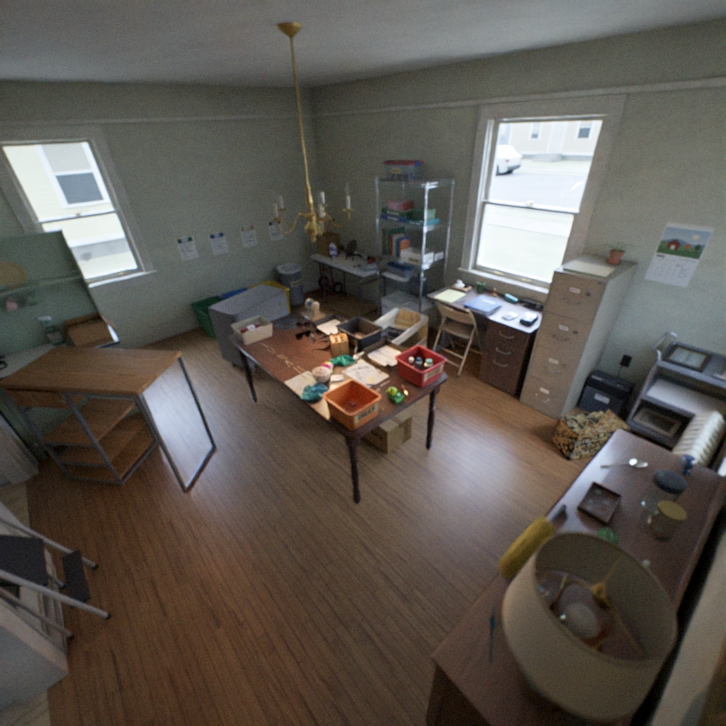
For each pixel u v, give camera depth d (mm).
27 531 1992
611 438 1920
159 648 1987
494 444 3135
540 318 3414
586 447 2892
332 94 4682
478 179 3645
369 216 5046
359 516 2609
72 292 3145
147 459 3146
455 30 2164
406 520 2568
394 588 2196
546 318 3039
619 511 1565
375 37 2247
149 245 4451
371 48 2568
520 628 863
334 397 2378
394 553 2375
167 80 3656
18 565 1806
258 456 3125
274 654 1944
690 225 2612
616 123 2687
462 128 3585
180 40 2099
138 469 3056
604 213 2977
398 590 2186
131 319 4651
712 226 2533
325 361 2918
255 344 3193
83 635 2053
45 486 2944
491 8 1765
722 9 1975
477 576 2235
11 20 1614
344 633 2012
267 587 2229
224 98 4341
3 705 1792
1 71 2781
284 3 1558
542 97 2965
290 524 2577
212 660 1932
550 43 2686
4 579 1701
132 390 2298
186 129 4222
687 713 811
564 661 761
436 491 2760
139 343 4813
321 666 1893
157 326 4879
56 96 3461
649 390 2930
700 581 1318
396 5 1653
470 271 4101
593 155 2955
